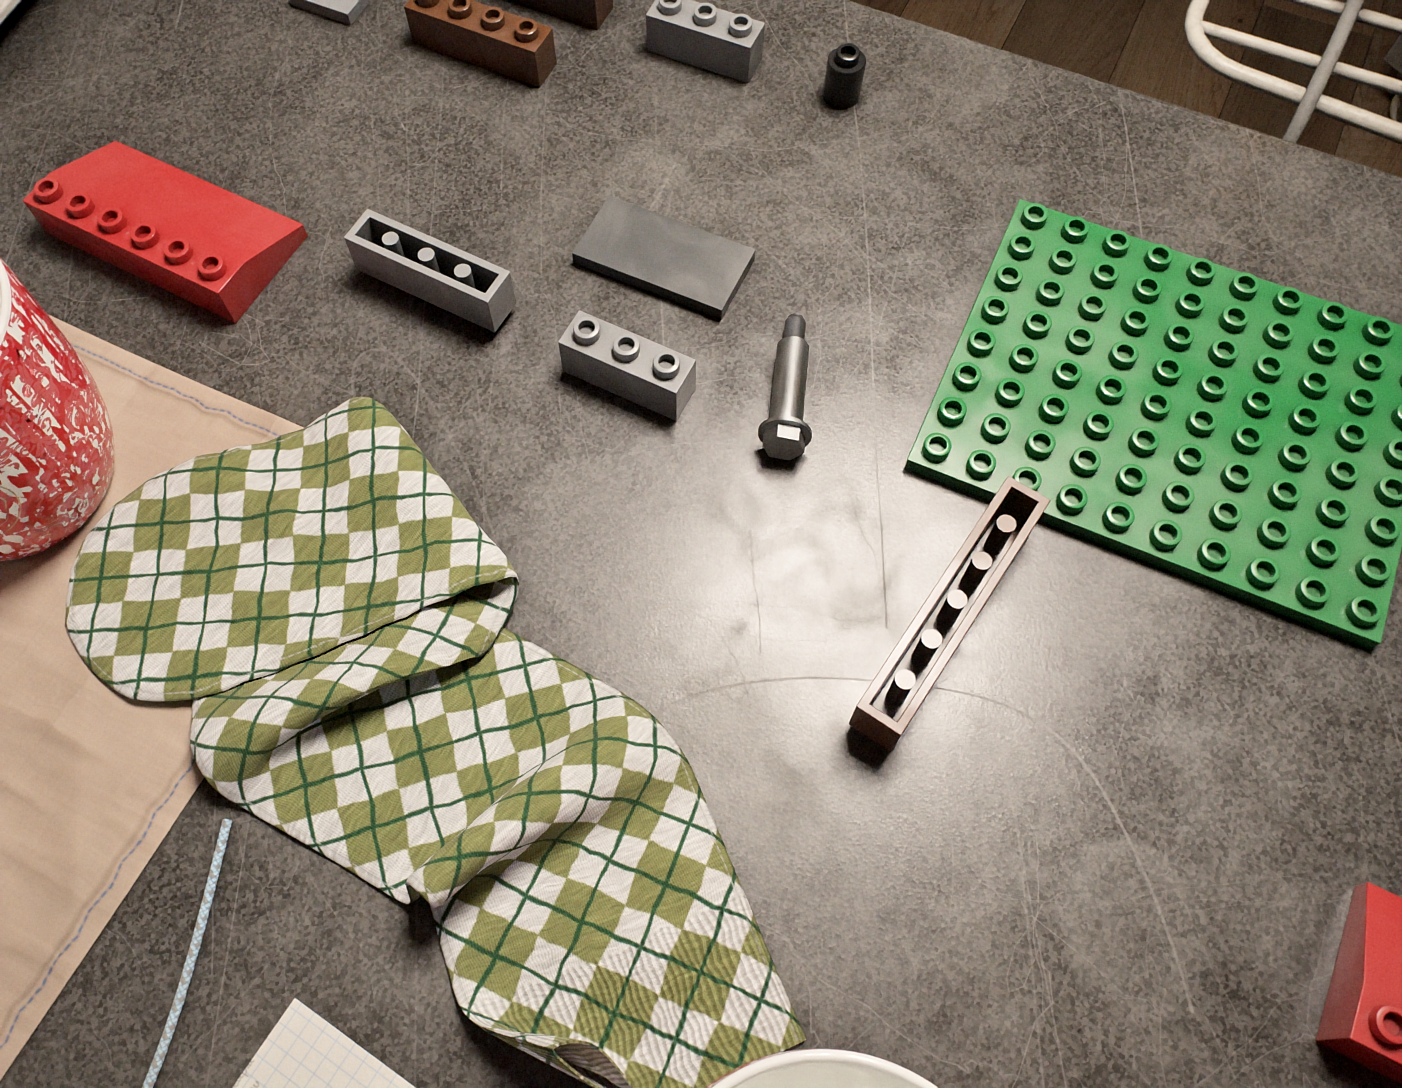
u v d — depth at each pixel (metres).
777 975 0.340
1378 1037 0.311
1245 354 0.423
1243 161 0.471
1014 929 0.345
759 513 0.407
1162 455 0.406
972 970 0.340
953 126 0.483
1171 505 0.395
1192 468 0.399
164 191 0.462
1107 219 0.460
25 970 0.346
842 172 0.474
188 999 0.342
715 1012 0.335
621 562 0.400
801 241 0.459
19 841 0.363
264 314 0.450
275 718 0.359
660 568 0.399
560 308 0.448
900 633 0.386
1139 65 1.712
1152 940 0.343
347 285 0.455
